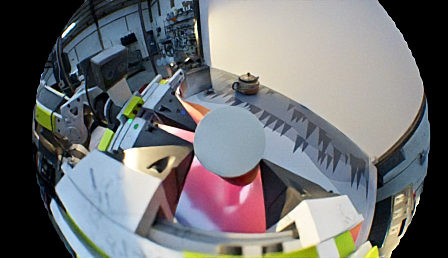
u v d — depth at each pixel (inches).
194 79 17.50
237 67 23.53
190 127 5.21
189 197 9.54
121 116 3.87
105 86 2.80
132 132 3.99
